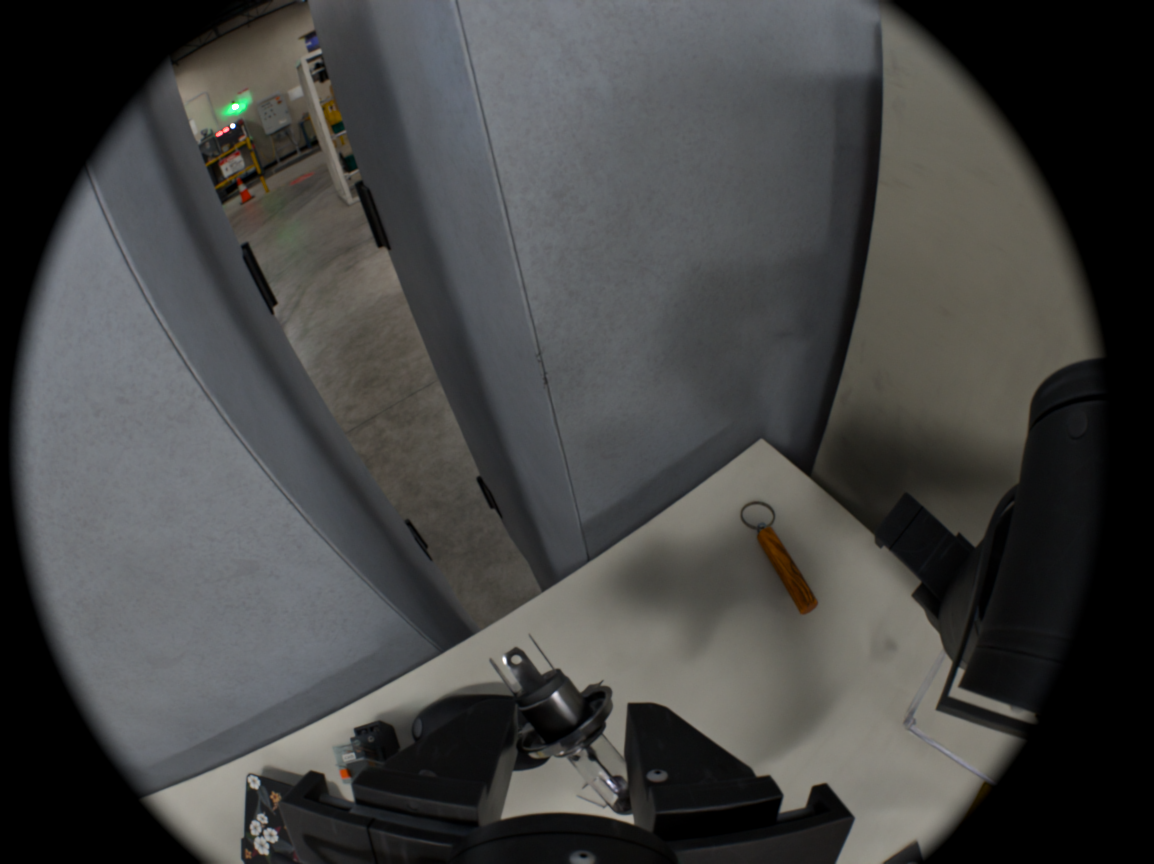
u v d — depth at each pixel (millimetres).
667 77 228
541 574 965
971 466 341
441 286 436
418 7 170
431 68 203
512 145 215
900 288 337
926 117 218
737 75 247
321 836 86
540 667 344
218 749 356
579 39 190
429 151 275
